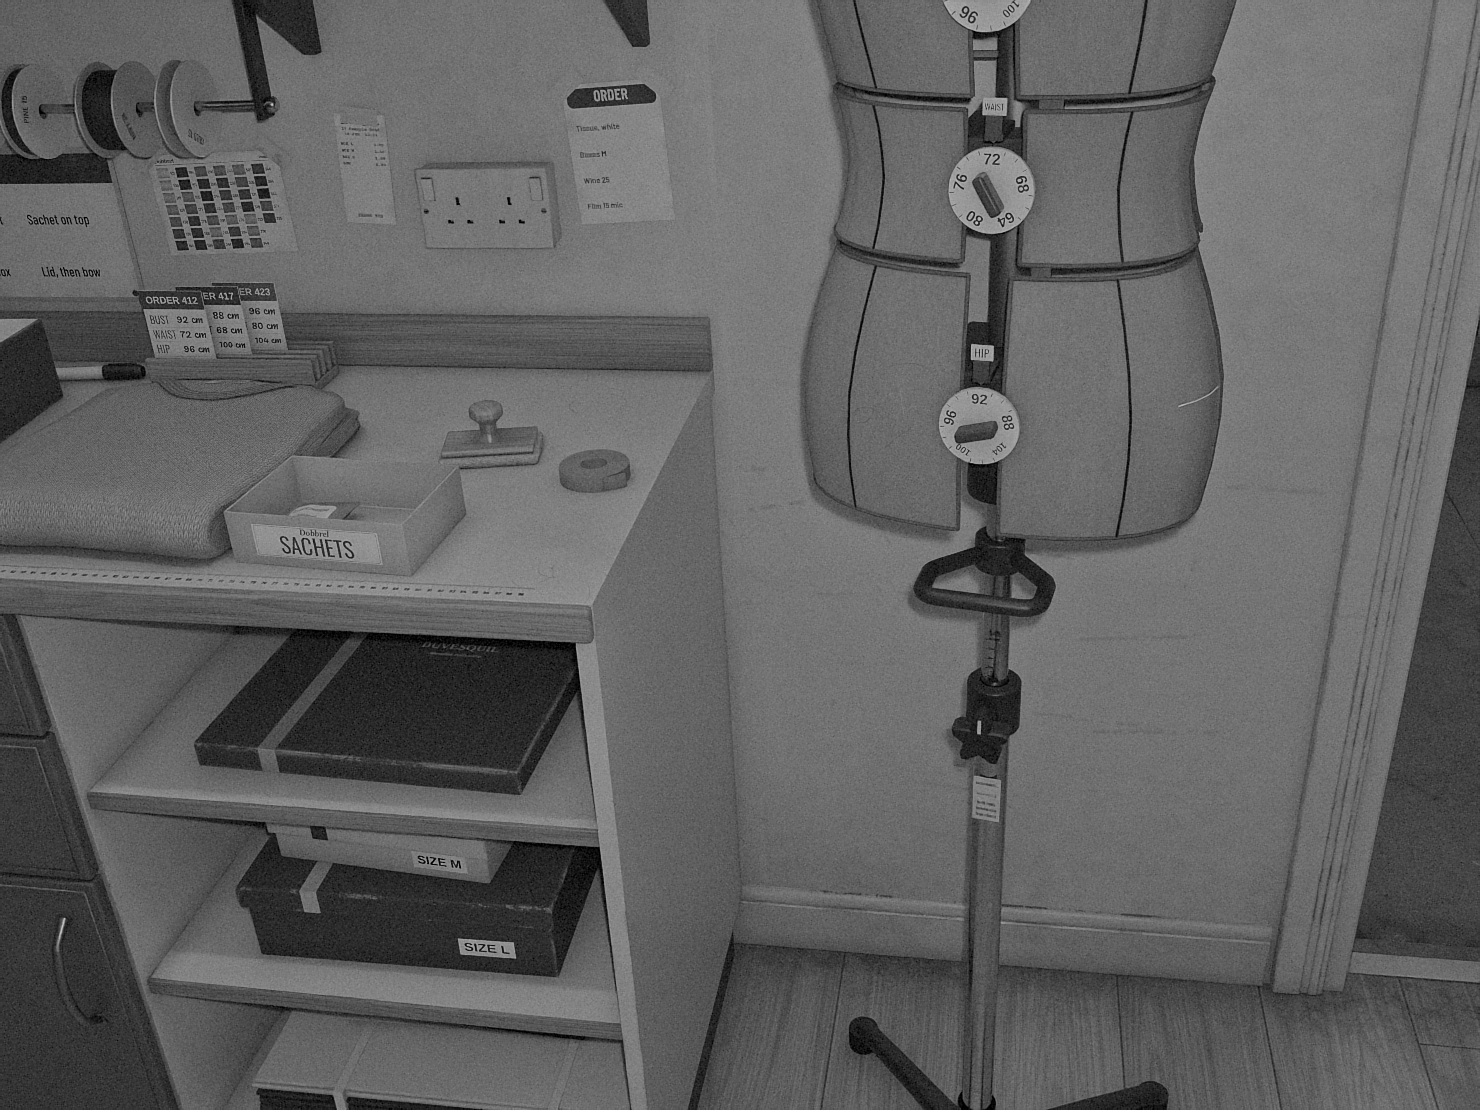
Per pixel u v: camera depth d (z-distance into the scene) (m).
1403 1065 1.818
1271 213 1.478
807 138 1.521
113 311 1.753
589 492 1.383
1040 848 1.907
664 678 1.491
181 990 1.539
